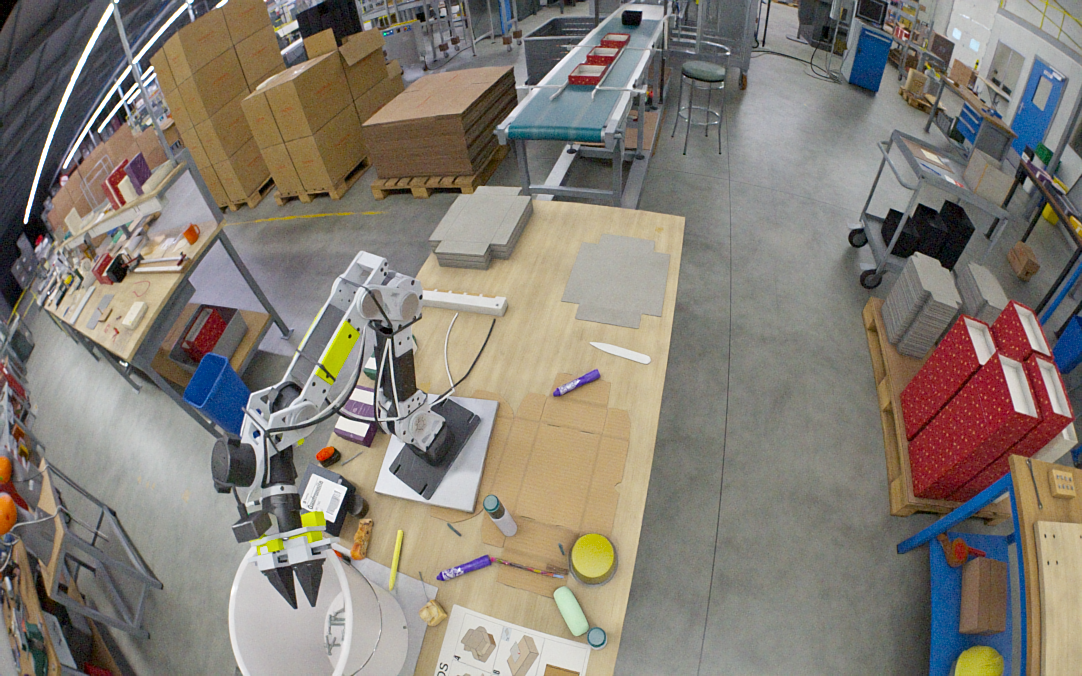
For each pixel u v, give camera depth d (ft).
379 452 2.963
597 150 9.263
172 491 5.522
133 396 6.850
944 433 4.382
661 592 4.972
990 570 3.609
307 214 10.015
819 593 4.801
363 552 2.519
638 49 7.722
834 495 5.498
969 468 4.024
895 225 6.827
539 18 21.839
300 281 8.369
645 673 4.455
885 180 10.303
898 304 6.028
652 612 4.846
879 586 4.738
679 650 4.582
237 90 8.348
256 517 1.284
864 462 5.730
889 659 4.182
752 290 7.607
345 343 1.727
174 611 4.298
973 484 4.286
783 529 5.302
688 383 6.562
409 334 2.166
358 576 1.971
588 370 3.299
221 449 1.290
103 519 4.927
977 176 4.995
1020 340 3.466
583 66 6.732
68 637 2.283
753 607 4.795
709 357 6.812
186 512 5.325
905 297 5.794
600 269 3.881
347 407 3.024
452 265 3.975
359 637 1.651
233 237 10.089
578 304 3.664
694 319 7.241
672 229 4.198
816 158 10.637
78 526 4.647
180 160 3.865
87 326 4.245
